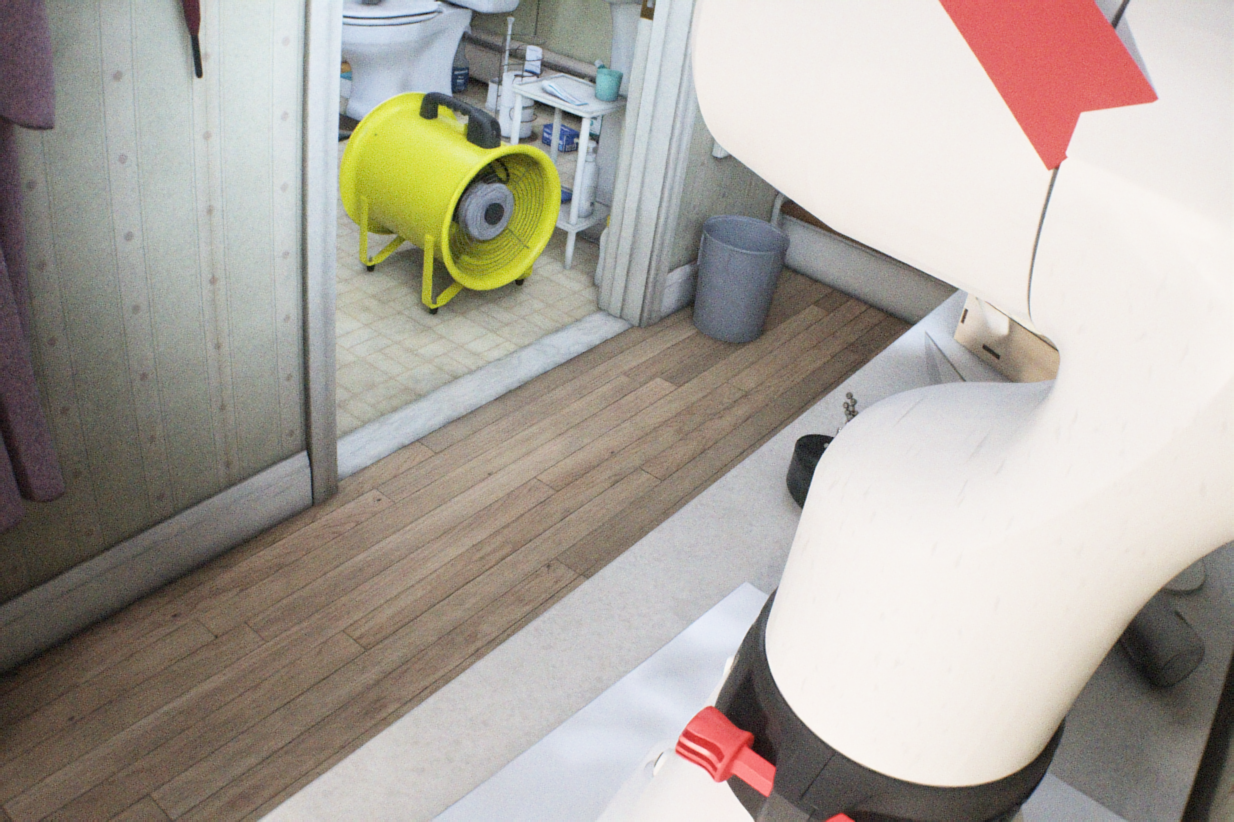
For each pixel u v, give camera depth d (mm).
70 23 1072
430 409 2091
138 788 1262
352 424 2020
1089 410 230
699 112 2287
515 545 1793
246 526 1682
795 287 2805
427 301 2385
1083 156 206
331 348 1673
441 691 502
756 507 660
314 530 1750
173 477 1522
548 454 2026
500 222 2406
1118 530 233
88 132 1159
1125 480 223
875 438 304
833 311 2715
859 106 239
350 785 446
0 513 1091
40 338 1227
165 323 1389
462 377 2211
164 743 1334
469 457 1984
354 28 3175
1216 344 198
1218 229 190
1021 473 248
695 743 324
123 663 1435
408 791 449
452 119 2461
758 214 2756
